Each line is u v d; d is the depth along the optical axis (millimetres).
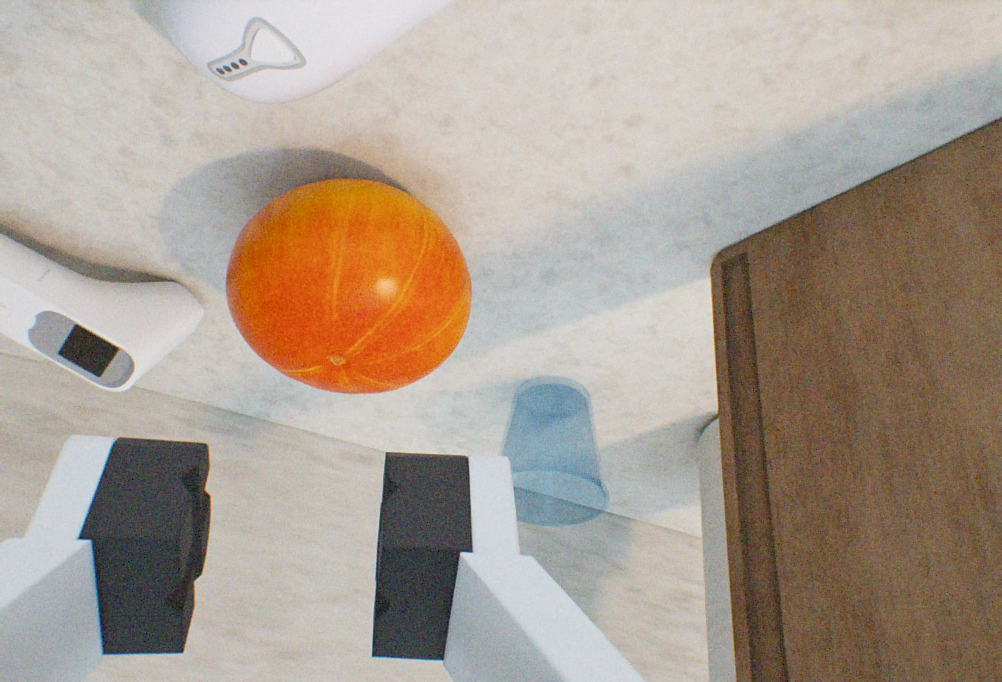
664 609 596
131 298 437
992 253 334
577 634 104
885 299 353
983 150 355
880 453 326
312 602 519
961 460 307
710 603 472
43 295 416
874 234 369
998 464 299
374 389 392
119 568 110
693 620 599
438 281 366
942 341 330
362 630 521
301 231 355
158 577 111
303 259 354
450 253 374
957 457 309
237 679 487
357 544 544
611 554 601
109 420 528
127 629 116
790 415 356
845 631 307
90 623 112
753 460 360
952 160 362
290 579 521
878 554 311
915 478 314
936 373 326
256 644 498
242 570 514
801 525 333
